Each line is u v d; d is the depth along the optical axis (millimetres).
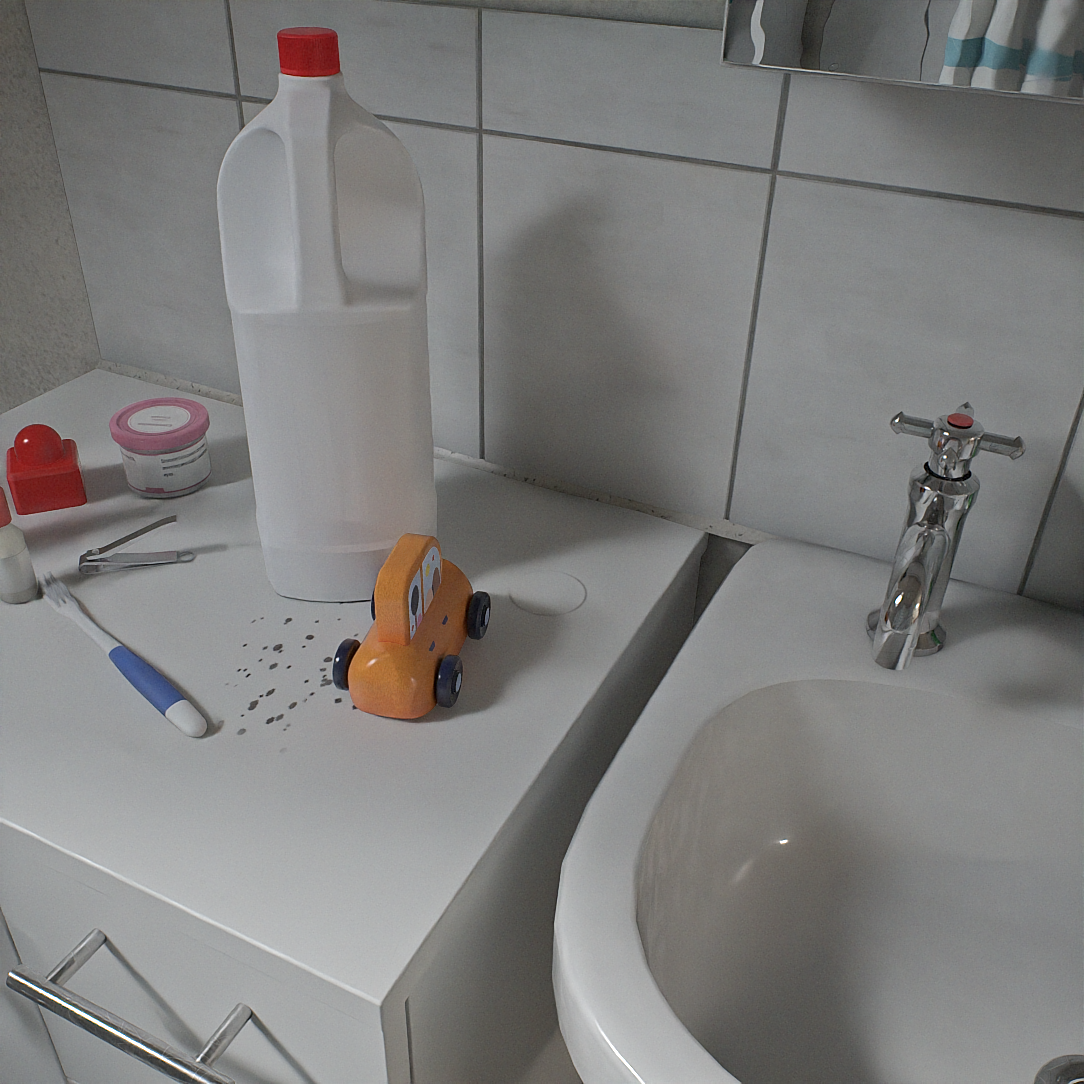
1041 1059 585
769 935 638
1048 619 686
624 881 507
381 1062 502
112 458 852
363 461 644
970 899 661
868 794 670
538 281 751
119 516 781
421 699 596
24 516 778
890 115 602
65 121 872
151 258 904
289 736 596
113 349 979
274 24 745
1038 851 647
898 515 717
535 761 585
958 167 600
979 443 587
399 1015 498
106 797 556
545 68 676
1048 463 657
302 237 572
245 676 636
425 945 490
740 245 676
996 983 623
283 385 615
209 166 830
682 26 629
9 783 562
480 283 775
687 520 790
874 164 618
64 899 572
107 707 612
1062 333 617
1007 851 655
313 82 570
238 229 613
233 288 611
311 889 511
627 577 732
